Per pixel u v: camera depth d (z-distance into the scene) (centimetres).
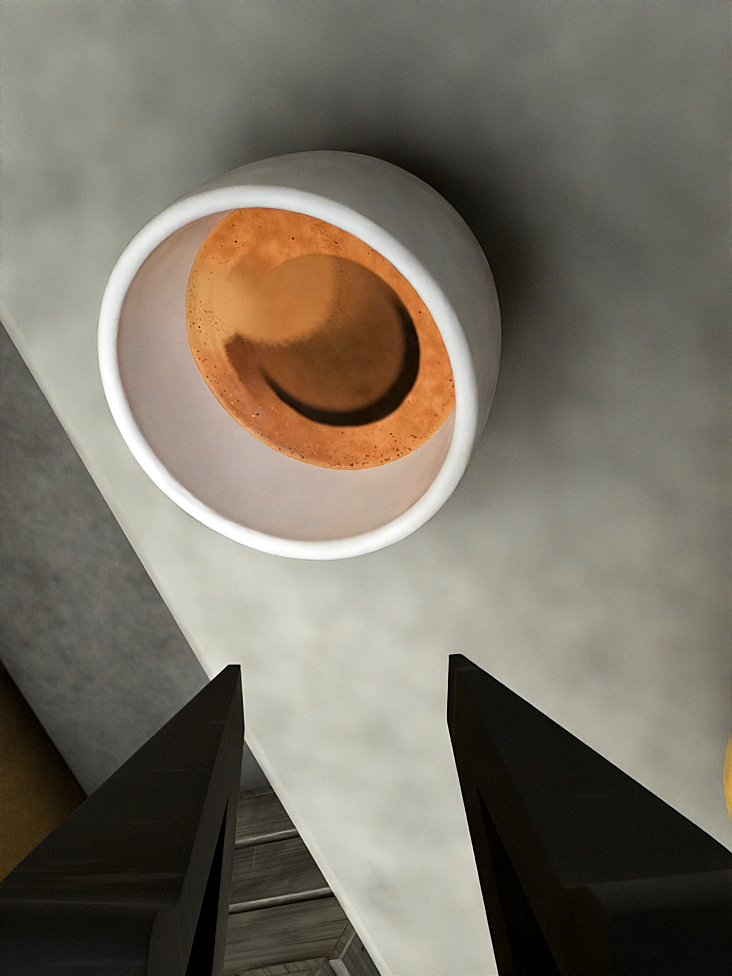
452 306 25.4
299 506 29.5
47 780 164.3
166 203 30.9
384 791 37.9
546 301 29.6
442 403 28.4
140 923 16.0
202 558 35.7
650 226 28.1
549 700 34.8
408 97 28.1
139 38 29.1
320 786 38.5
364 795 38.2
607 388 30.2
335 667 36.2
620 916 15.8
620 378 30.0
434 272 25.2
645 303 28.9
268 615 36.0
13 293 33.3
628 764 35.1
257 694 37.5
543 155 27.9
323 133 29.1
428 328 27.7
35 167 31.4
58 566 151.3
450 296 25.4
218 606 36.3
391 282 27.4
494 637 34.3
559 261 29.0
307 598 35.4
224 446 29.8
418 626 34.8
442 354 27.9
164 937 16.6
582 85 27.0
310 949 132.5
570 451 31.2
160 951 16.4
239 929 140.0
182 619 37.0
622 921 15.8
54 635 156.5
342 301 27.9
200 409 29.7
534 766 19.5
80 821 18.8
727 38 25.7
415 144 28.6
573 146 27.7
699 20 25.7
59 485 145.7
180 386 29.4
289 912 138.4
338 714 37.0
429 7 27.0
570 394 30.5
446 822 37.8
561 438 31.1
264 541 29.0
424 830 38.2
